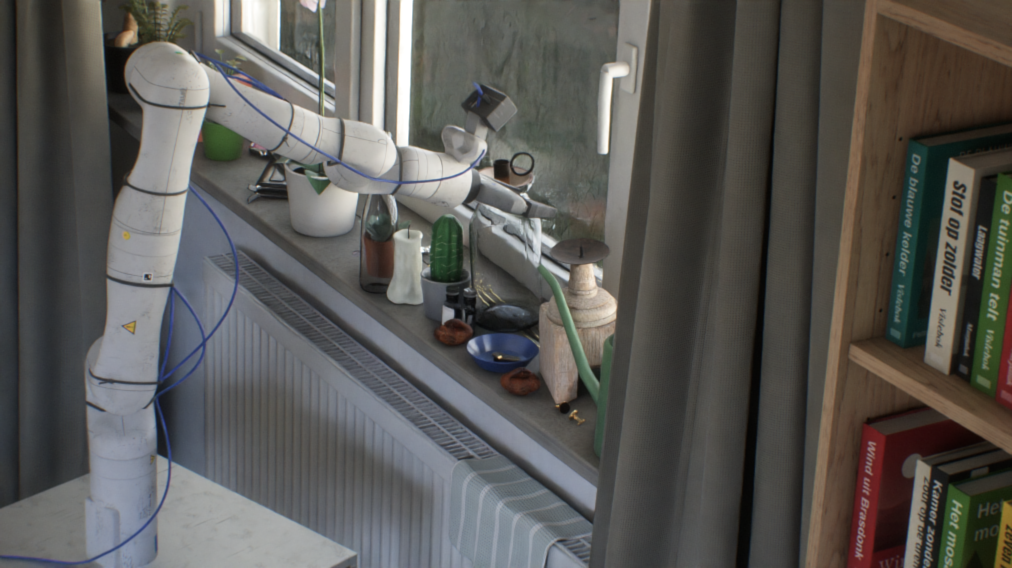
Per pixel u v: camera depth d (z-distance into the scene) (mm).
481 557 3670
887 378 2440
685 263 2704
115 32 4718
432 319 3712
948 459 2498
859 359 2474
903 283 2457
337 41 4237
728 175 2589
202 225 4723
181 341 4924
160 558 3333
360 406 3980
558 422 3393
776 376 2676
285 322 4197
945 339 2410
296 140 3171
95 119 4404
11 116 4648
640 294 2713
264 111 3152
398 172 3295
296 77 4479
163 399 5068
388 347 4105
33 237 4528
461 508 3706
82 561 3295
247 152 4394
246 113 3149
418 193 3315
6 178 4694
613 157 3563
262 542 3389
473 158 3337
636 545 2826
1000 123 2470
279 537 3404
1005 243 2316
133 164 4988
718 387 2676
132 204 3092
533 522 3541
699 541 2756
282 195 4168
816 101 2547
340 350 4097
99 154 4431
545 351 3487
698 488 2826
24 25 4379
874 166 2412
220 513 3463
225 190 4204
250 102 3097
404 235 3749
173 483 3543
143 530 3291
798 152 2567
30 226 4518
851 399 2518
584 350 3424
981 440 2582
